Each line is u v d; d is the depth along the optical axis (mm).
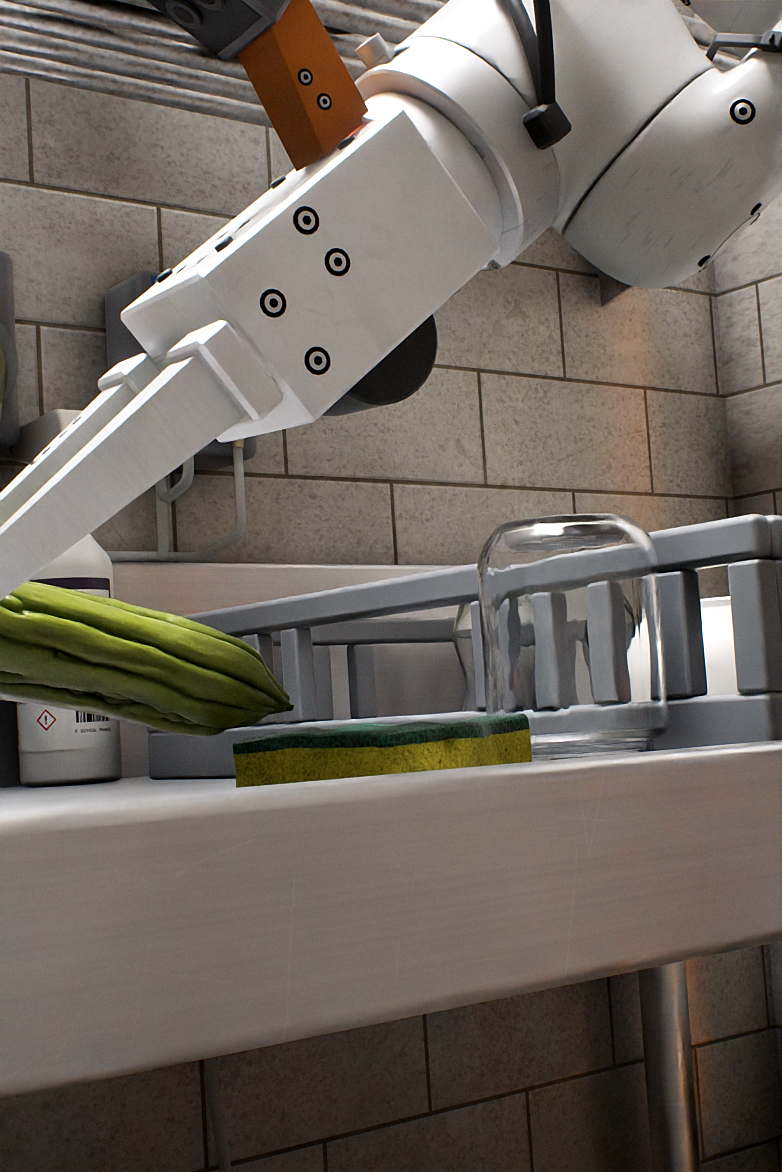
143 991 345
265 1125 1154
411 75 494
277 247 458
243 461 1203
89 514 435
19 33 1047
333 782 389
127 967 344
